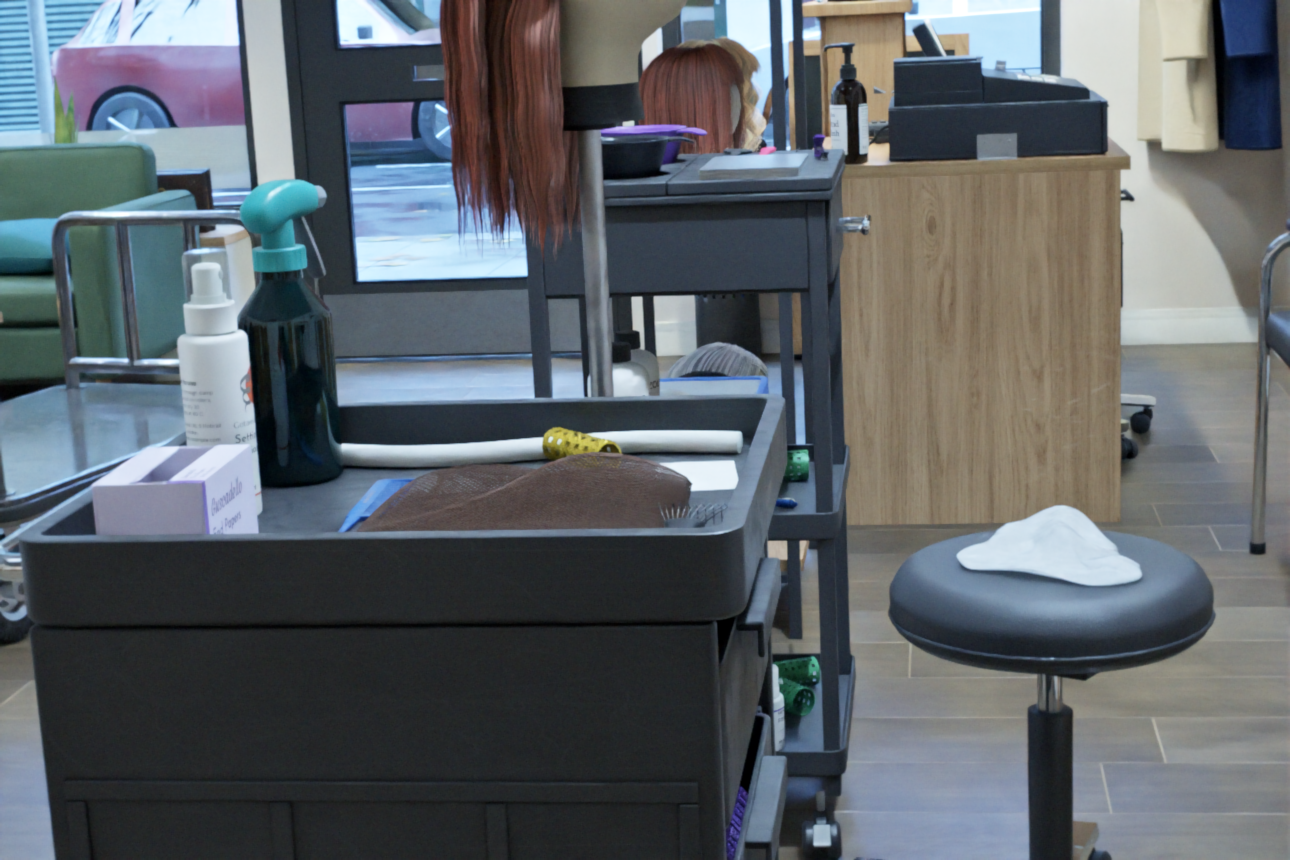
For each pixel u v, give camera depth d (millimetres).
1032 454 4381
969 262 4313
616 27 1669
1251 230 6326
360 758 1138
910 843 2812
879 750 3155
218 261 6471
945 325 4347
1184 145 5764
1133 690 3364
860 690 3424
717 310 6336
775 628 3775
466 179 1706
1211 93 5720
